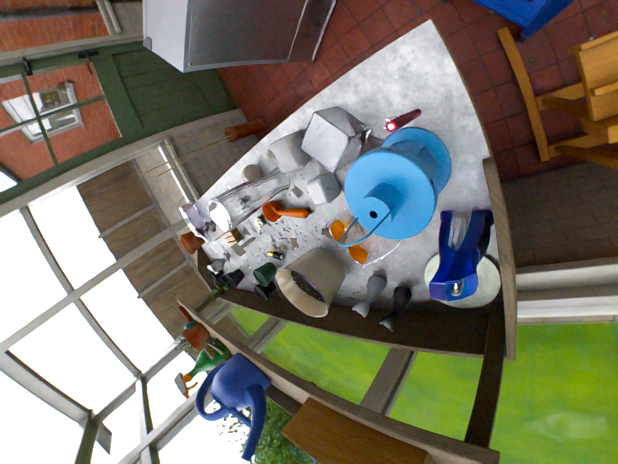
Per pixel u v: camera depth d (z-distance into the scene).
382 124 0.368
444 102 0.289
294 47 1.027
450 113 0.291
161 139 1.347
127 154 1.182
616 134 0.176
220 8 0.601
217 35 0.681
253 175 0.609
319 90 1.332
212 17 0.608
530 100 0.659
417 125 0.333
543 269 0.413
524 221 0.638
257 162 0.623
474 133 0.283
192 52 0.661
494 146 0.903
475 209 0.337
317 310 0.624
